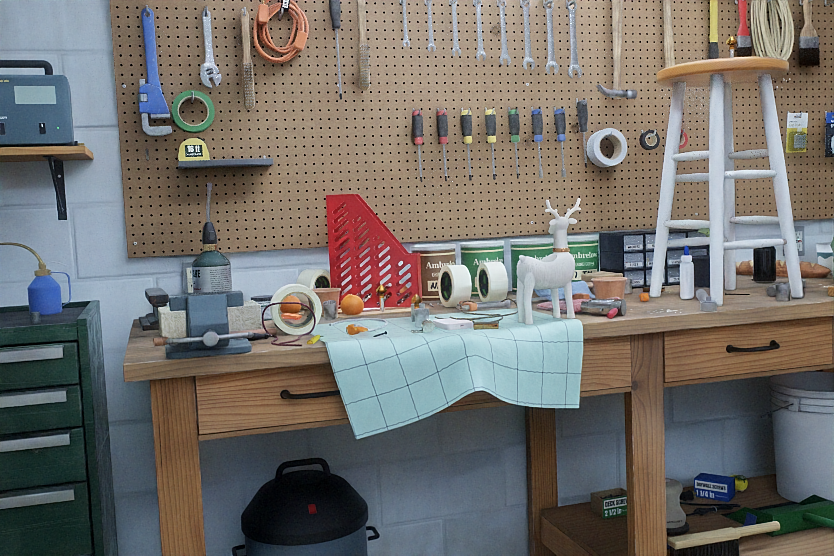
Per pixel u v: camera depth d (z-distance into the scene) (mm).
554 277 2014
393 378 1819
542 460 2764
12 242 2219
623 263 2648
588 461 2873
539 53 2705
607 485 2899
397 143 2597
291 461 2384
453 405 1989
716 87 2193
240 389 1850
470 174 2611
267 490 2352
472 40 2641
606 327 2012
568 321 1980
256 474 2565
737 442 3033
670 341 2138
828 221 3078
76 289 2390
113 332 2425
